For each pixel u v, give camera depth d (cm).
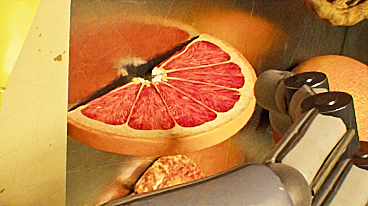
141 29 32.4
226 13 37.6
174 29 34.4
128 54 32.4
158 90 32.3
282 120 24.2
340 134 18.4
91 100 31.6
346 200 18.9
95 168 33.8
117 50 31.6
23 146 26.4
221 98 32.2
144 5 31.8
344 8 34.6
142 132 29.8
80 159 32.6
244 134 45.0
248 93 32.6
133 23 31.7
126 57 32.3
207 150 42.0
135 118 30.6
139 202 14.8
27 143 26.5
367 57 51.0
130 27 31.7
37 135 26.7
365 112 42.3
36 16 24.3
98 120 30.3
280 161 16.7
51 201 29.0
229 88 32.8
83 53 29.9
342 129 18.5
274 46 43.4
